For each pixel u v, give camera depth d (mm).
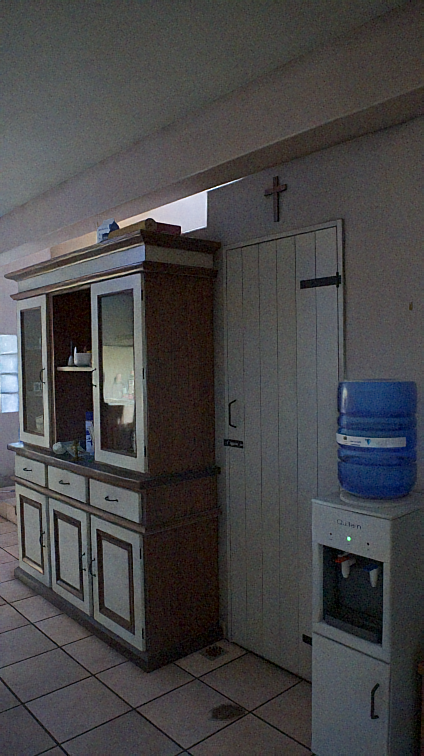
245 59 2069
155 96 2363
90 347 3414
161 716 2180
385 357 2082
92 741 2028
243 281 2617
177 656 2609
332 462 2268
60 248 5703
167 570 2598
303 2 1719
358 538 1753
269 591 2558
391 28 1755
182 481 2614
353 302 2180
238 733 2070
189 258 2668
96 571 2839
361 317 2155
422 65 1683
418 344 1980
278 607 2518
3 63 2047
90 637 2833
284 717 2161
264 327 2526
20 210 4005
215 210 2763
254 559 2625
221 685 2394
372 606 1841
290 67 2079
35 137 2772
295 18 1806
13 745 1999
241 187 2621
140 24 1828
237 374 2669
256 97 2218
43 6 1709
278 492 2497
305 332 2350
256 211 2554
